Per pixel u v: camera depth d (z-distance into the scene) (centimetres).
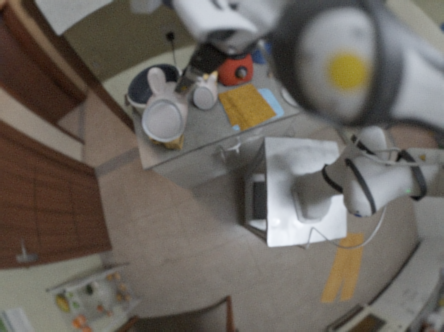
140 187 150.8
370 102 6.1
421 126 5.6
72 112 179.0
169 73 65.0
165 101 29.2
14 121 54.8
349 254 130.7
